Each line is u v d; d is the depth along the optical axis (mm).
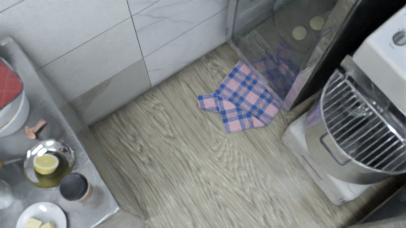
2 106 862
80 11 1177
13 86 878
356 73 1246
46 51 1229
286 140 1696
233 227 1694
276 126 1864
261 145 1829
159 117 1875
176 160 1800
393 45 1089
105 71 1539
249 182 1766
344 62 1268
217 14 1728
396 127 1541
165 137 1839
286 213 1717
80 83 1498
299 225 1699
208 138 1839
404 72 1075
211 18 1724
